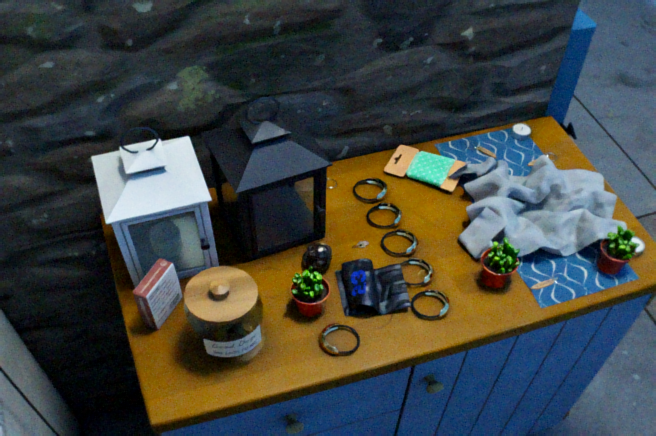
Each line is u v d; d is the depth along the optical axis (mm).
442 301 1212
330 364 1134
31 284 1449
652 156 2672
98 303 1568
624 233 1205
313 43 1190
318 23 1161
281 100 1269
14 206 1266
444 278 1243
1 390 1293
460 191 1377
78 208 1322
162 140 1256
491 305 1207
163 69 1138
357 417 1347
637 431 1943
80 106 1143
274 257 1272
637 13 3319
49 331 1595
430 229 1315
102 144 1220
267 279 1241
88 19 1024
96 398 1899
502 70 1378
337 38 1197
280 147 1127
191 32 1100
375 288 1196
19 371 1478
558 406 1721
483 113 1462
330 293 1223
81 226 1362
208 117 1248
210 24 1099
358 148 1430
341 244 1292
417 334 1170
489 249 1218
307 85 1260
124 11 1033
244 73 1196
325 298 1153
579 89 2926
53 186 1259
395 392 1304
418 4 1190
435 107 1404
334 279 1242
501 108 1466
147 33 1076
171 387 1104
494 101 1443
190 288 1061
